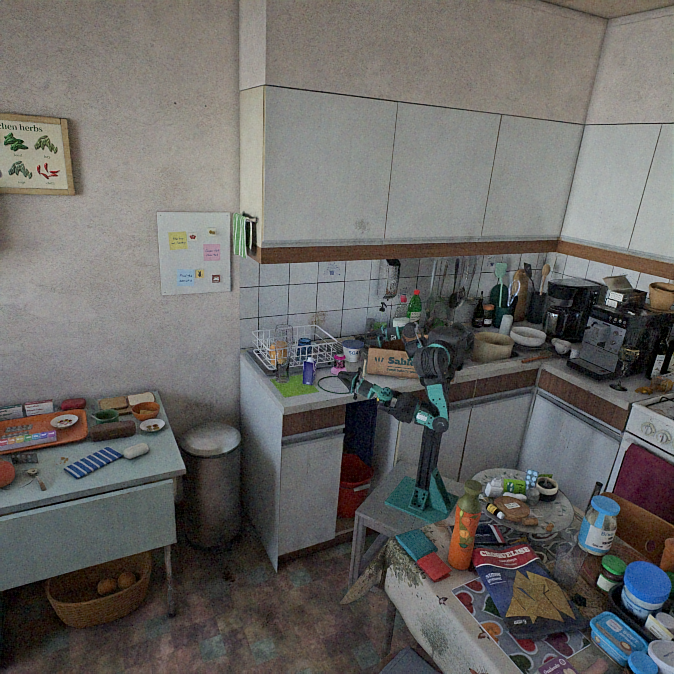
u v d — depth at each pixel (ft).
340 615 6.894
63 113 5.923
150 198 6.669
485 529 4.943
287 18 5.697
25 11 5.457
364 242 7.232
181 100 6.434
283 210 6.463
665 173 7.255
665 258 7.426
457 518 4.345
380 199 7.048
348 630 6.684
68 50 5.740
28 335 6.578
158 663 6.101
